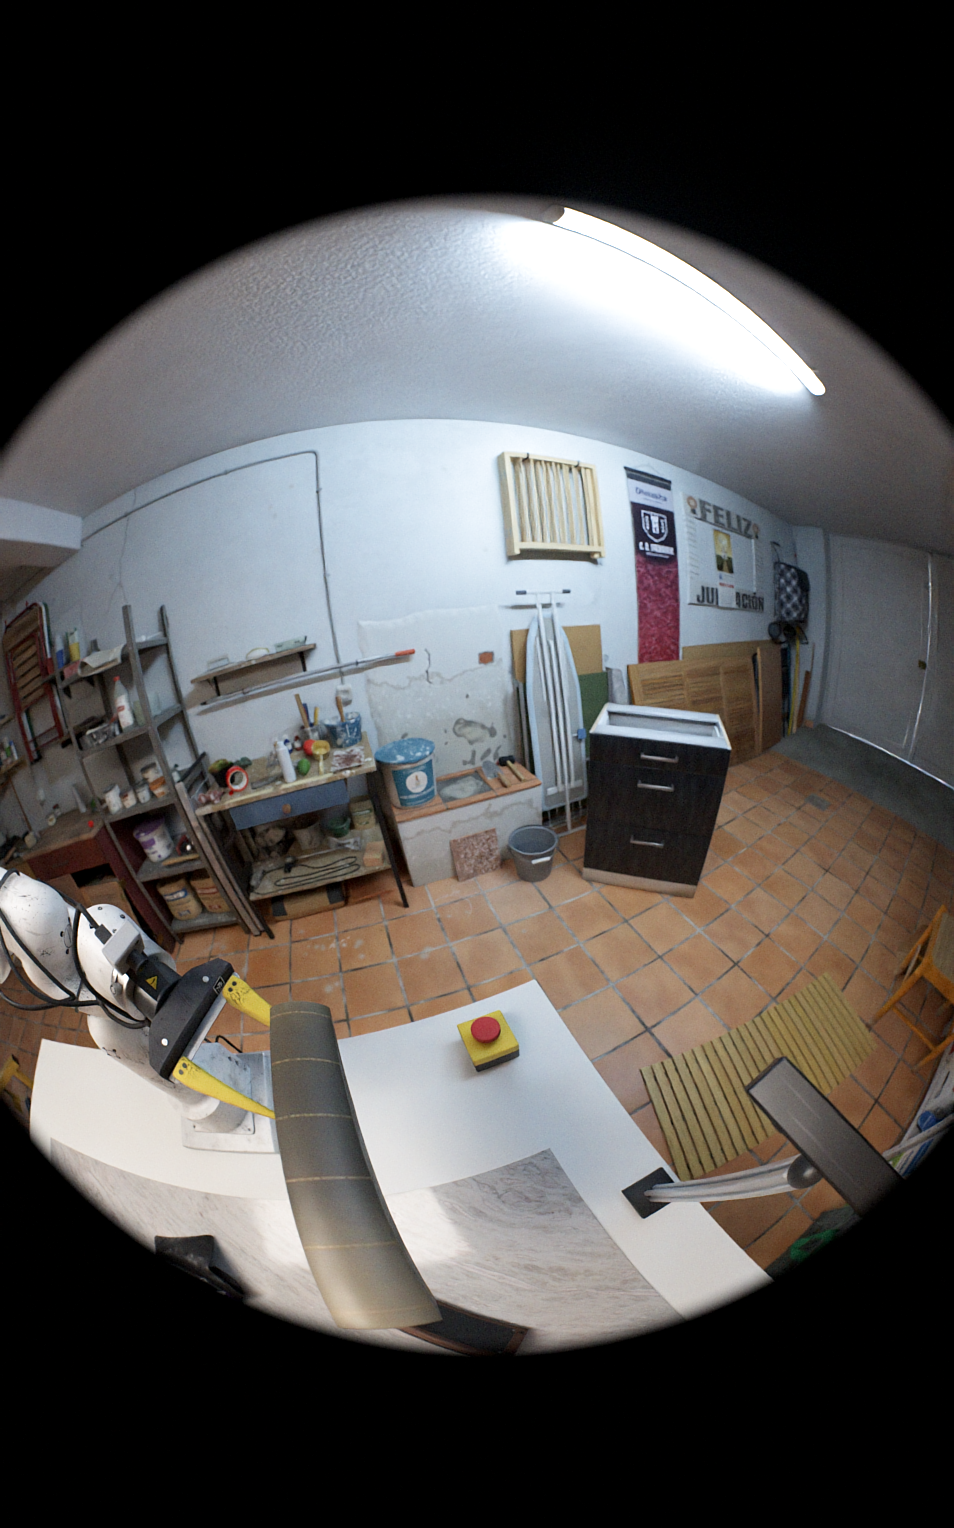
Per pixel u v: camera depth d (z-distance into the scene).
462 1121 0.345
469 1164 0.282
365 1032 1.154
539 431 1.481
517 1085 0.395
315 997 1.291
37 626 0.722
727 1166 0.462
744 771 2.699
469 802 1.840
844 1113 0.386
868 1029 0.625
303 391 0.769
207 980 0.209
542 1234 0.170
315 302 0.275
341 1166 0.093
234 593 1.349
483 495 1.581
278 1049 0.158
